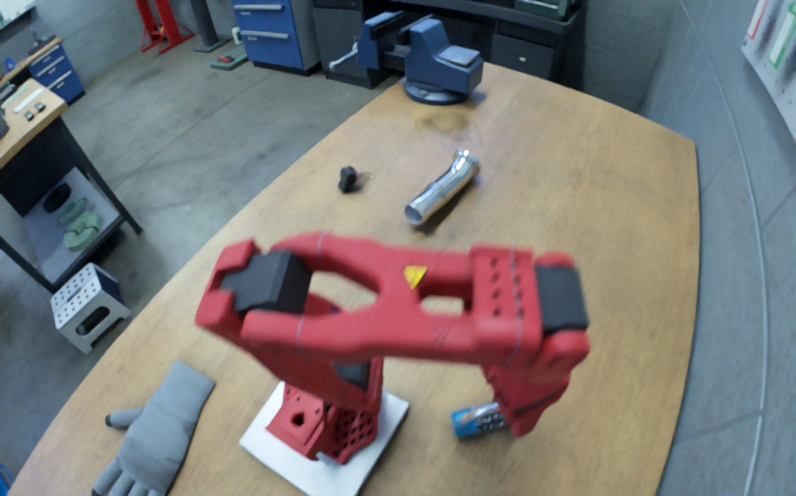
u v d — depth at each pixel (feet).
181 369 1.260
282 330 0.474
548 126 2.165
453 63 2.122
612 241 1.590
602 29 5.564
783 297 0.748
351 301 1.469
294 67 8.367
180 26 12.828
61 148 5.795
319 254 0.561
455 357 0.487
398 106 2.338
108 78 11.144
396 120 2.233
